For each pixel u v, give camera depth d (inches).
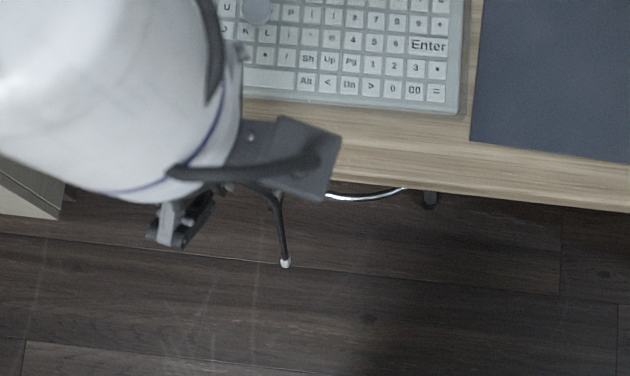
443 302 56.56
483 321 56.30
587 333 56.17
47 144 10.78
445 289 56.75
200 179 13.70
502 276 56.96
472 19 28.88
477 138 27.84
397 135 27.97
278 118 16.38
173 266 56.99
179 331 56.05
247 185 23.58
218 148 15.73
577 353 55.88
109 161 12.32
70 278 56.77
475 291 56.73
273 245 57.33
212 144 15.02
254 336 56.01
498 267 57.09
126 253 57.16
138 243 57.31
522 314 56.42
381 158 27.80
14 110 9.46
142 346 55.82
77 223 57.59
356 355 55.77
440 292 56.71
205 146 14.60
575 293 56.74
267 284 56.76
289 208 57.90
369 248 57.33
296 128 16.39
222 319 56.24
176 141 13.28
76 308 56.34
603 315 56.43
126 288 56.65
